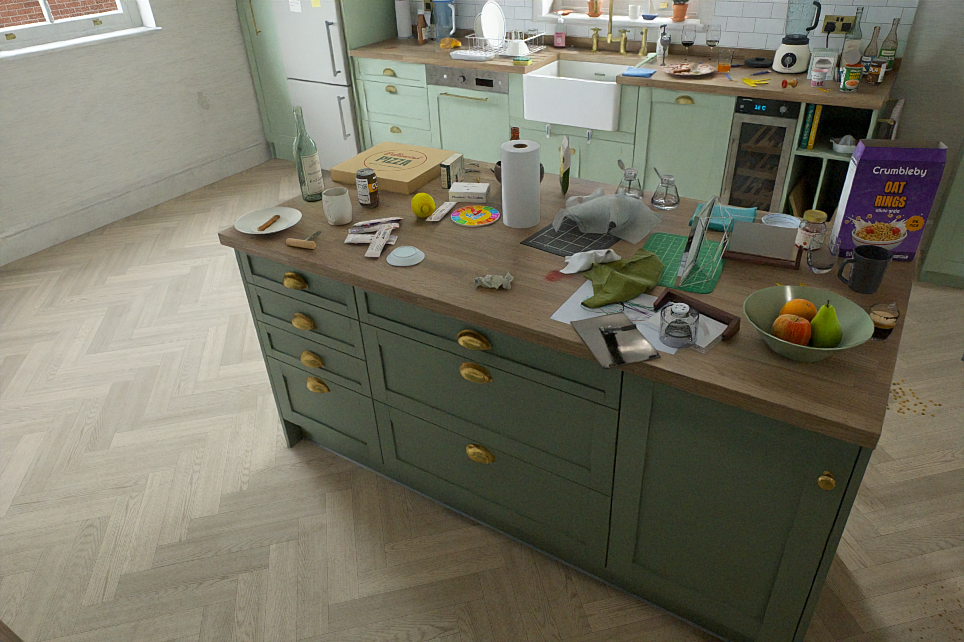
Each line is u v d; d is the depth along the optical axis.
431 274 1.754
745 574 1.596
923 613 1.882
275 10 4.529
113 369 3.018
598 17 4.076
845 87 3.075
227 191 4.832
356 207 2.153
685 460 1.526
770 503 1.455
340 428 2.285
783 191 3.368
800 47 3.342
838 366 1.361
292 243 1.913
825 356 1.331
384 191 2.261
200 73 4.703
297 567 2.086
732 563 1.602
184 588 2.038
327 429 2.320
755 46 3.659
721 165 3.472
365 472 2.419
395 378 1.976
